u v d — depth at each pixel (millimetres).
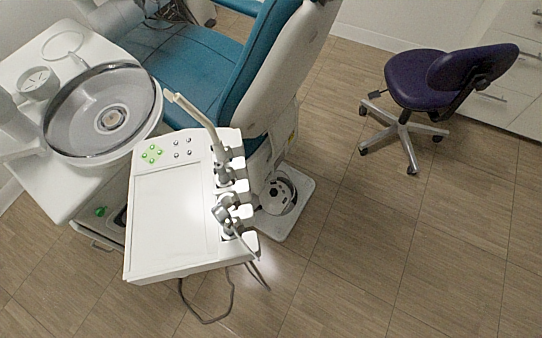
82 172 702
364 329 1220
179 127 1026
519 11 1127
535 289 1239
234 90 623
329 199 1515
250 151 988
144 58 1177
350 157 1626
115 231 833
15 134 651
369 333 1212
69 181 692
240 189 507
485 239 1357
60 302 1365
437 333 1192
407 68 1268
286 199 1420
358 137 1686
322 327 1236
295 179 1547
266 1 480
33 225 1571
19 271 1452
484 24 1304
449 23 1682
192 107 422
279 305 1291
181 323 1285
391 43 1962
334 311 1262
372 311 1250
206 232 475
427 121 1704
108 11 898
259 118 739
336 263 1359
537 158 1536
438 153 1596
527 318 1189
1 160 681
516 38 1207
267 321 1264
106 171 701
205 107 1069
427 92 1198
